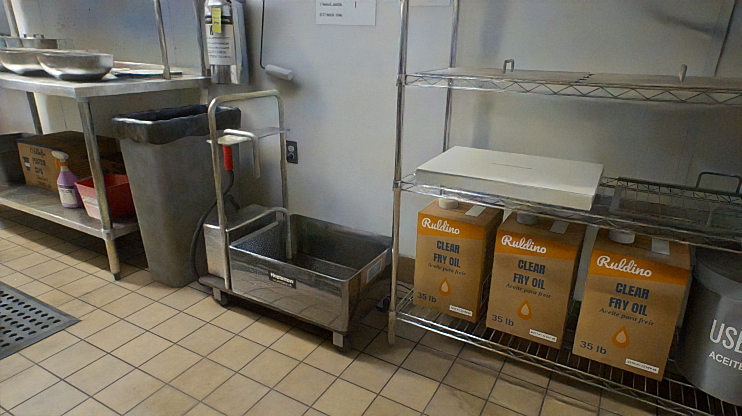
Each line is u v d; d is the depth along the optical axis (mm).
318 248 2141
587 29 1567
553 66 1649
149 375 1605
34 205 2421
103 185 2053
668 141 1546
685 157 1534
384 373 1630
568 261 1422
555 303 1480
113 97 2949
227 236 1891
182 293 2107
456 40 1742
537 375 1637
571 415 1469
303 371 1632
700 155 1515
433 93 1896
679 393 1574
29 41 2796
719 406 1525
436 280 1675
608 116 1610
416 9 1831
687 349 1391
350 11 1970
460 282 1629
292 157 2349
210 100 2537
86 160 2603
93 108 3088
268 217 2084
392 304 1697
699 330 1340
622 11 1506
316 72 2146
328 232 2082
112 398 1504
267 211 2091
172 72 2340
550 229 1500
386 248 1949
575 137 1680
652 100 1128
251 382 1578
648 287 1330
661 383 1617
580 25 1573
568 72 1521
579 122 1660
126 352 1717
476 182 1435
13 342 1748
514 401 1518
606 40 1549
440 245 1625
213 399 1503
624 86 1149
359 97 2072
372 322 1917
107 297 2068
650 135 1566
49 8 3001
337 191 2287
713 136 1484
